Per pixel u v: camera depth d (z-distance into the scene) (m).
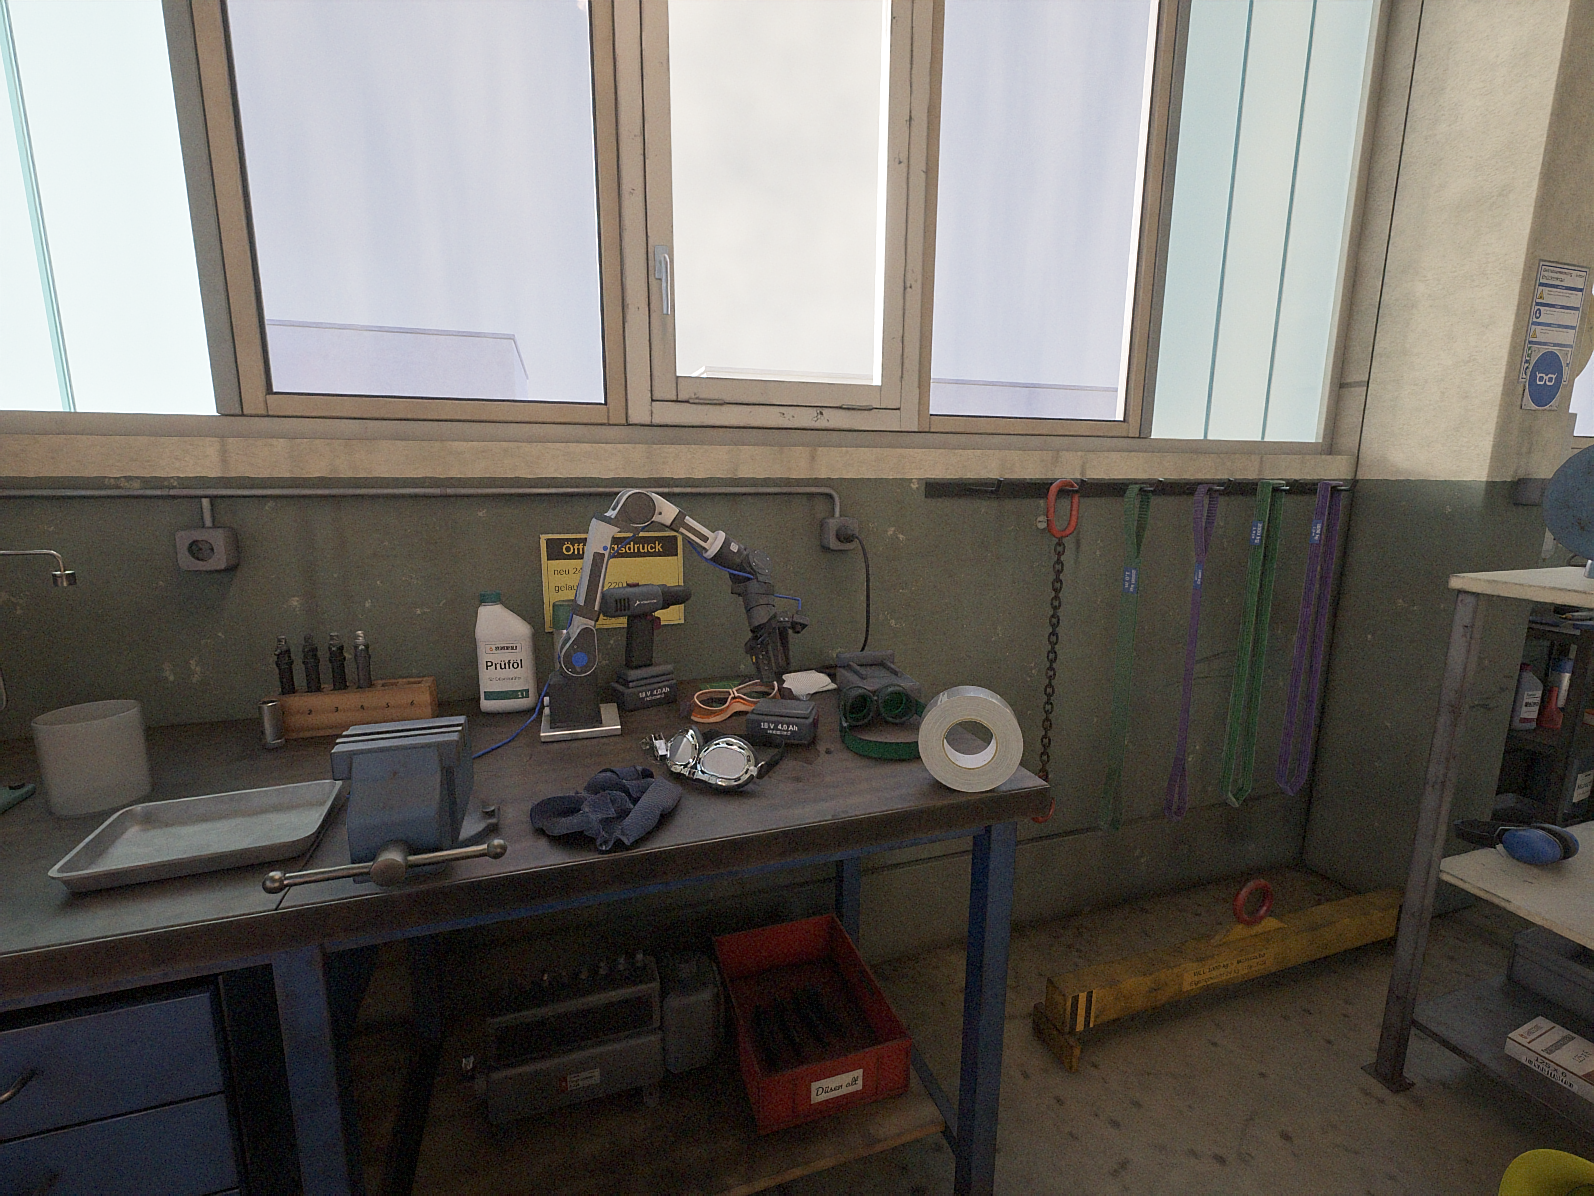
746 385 1.622
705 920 1.763
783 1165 1.198
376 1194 1.147
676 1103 1.314
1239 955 1.770
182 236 1.297
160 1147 0.790
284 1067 0.945
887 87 1.617
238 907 0.761
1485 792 2.140
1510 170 1.828
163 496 1.257
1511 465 1.918
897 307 1.706
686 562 1.596
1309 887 2.320
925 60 1.631
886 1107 1.308
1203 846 2.293
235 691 1.359
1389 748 2.167
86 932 0.719
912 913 1.964
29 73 1.197
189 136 1.250
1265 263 2.099
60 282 1.254
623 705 1.374
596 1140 1.241
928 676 1.850
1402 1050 1.565
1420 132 2.011
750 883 1.786
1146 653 2.076
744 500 1.614
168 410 1.333
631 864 0.876
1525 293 1.820
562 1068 1.267
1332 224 2.155
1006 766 1.027
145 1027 0.766
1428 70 1.986
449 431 1.471
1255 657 2.125
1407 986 1.532
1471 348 1.924
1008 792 1.048
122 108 1.241
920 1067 1.422
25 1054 0.734
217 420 1.343
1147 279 1.941
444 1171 1.184
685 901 1.737
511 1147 1.227
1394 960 1.554
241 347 1.328
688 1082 1.359
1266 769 2.326
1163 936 2.072
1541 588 1.281
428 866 0.757
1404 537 2.100
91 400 1.295
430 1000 1.453
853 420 1.723
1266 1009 1.793
